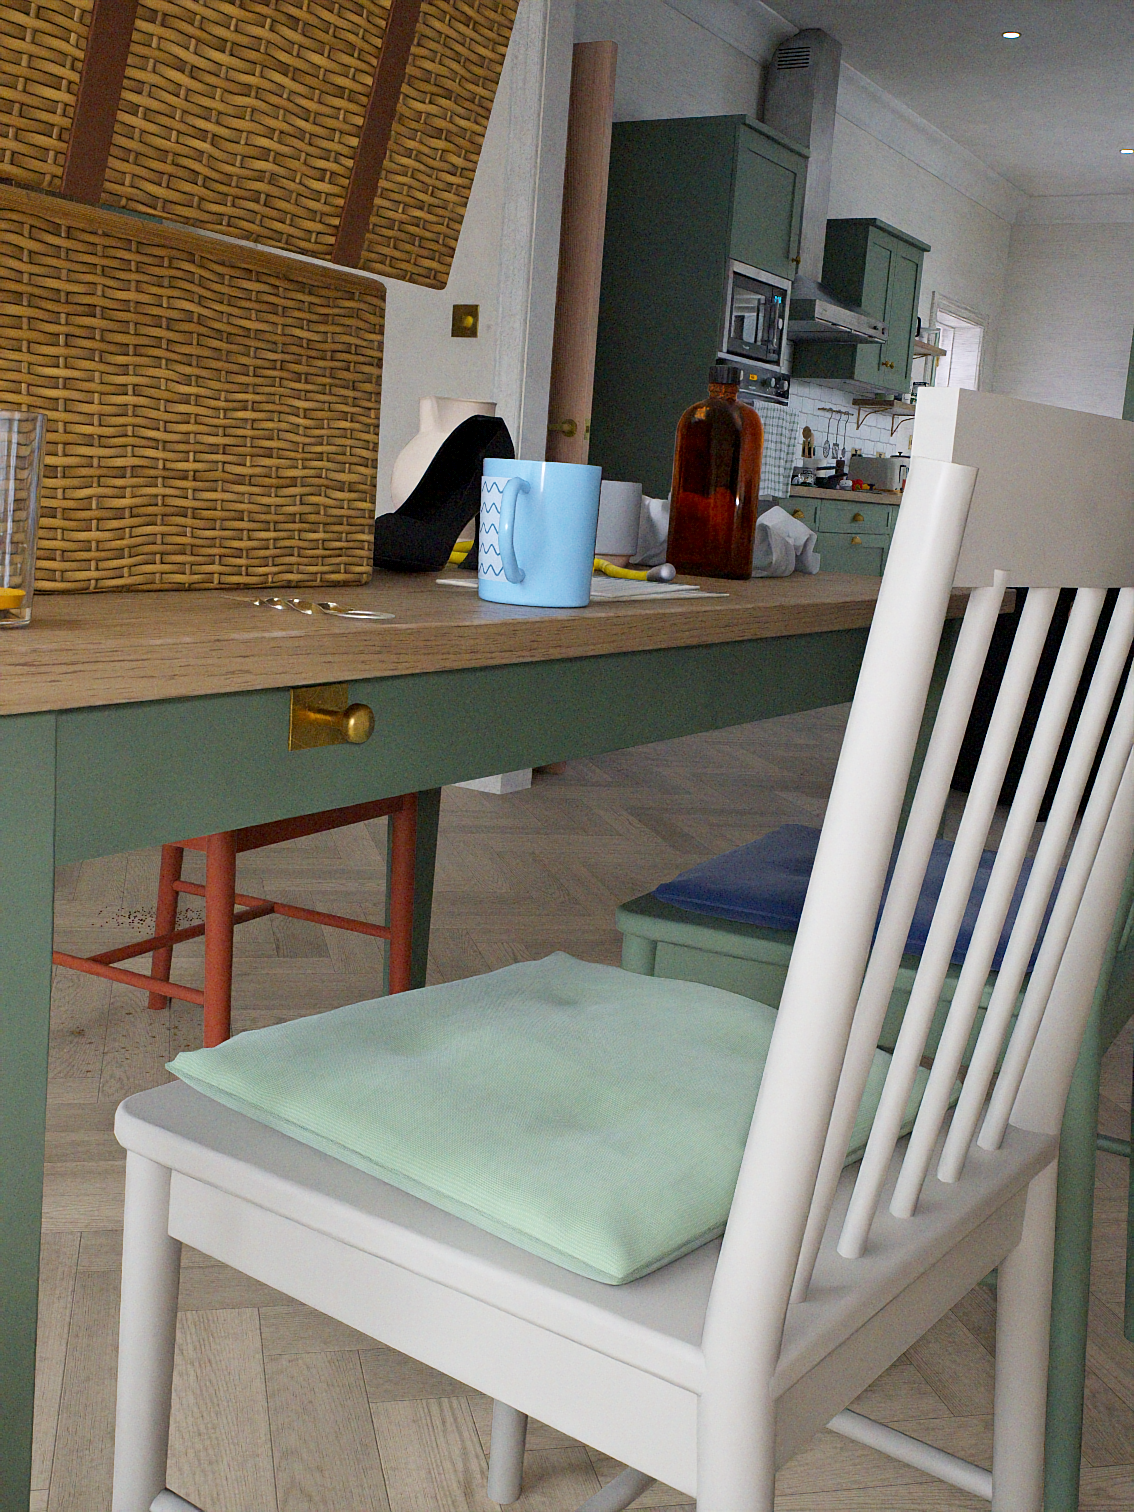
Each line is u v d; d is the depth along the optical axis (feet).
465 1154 2.692
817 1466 4.562
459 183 3.483
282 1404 4.675
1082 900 3.138
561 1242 2.481
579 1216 2.514
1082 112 26.387
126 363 2.971
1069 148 28.970
